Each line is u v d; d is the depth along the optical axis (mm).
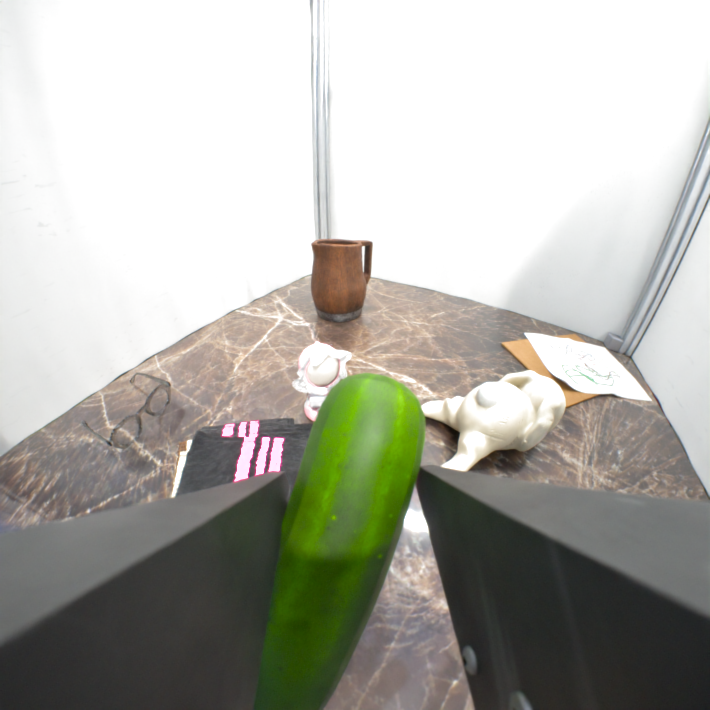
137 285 407
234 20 300
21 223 198
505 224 566
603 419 329
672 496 196
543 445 304
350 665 126
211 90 355
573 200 442
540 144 418
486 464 290
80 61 168
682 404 279
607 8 193
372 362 470
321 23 420
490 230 599
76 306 310
